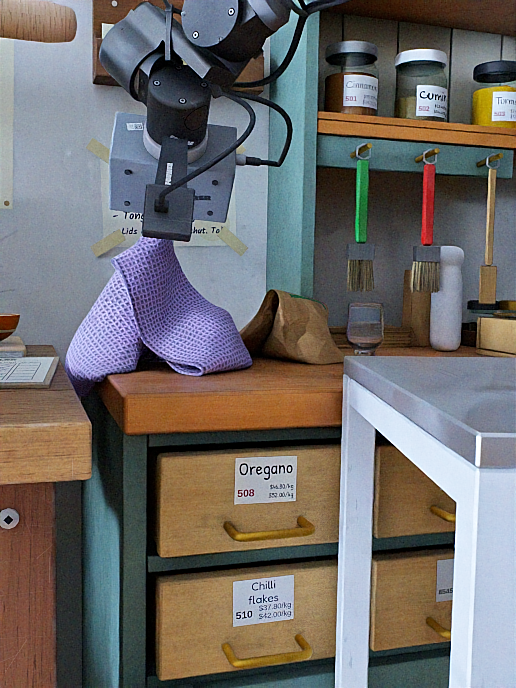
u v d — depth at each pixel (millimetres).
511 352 980
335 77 1068
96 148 1091
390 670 739
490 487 335
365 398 586
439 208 1264
